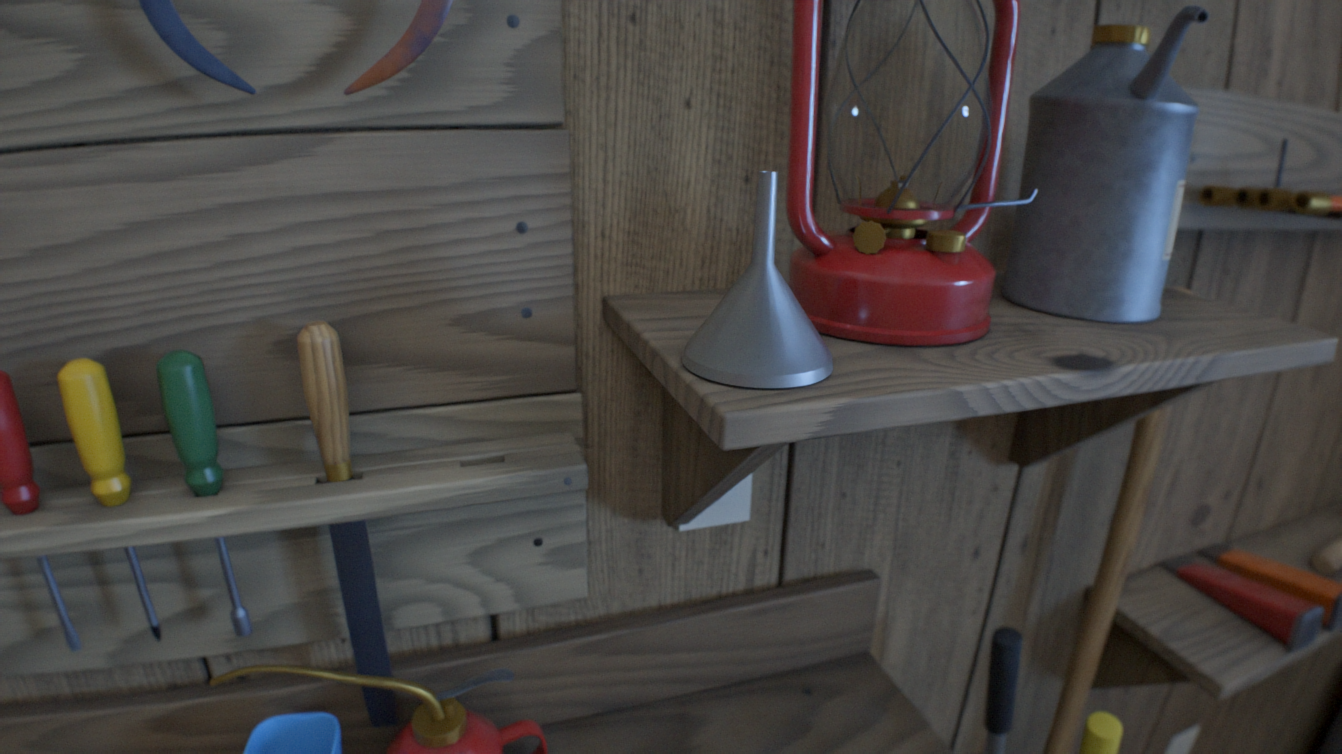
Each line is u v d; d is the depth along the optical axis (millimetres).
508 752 594
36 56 365
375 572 538
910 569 736
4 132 372
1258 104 652
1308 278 798
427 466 488
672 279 551
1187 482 845
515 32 443
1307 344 449
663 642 628
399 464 490
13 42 358
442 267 478
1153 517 846
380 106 434
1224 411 822
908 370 382
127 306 426
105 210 405
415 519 533
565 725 624
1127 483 708
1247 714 1167
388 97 434
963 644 809
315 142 430
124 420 447
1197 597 810
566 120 490
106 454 412
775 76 522
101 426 405
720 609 640
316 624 537
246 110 412
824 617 677
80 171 393
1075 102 451
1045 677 887
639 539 623
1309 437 915
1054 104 466
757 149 537
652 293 543
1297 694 1234
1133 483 703
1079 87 453
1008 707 690
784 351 353
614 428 580
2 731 474
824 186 564
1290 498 951
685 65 500
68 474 446
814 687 669
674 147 518
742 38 505
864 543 704
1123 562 731
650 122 507
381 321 478
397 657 591
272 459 486
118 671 522
